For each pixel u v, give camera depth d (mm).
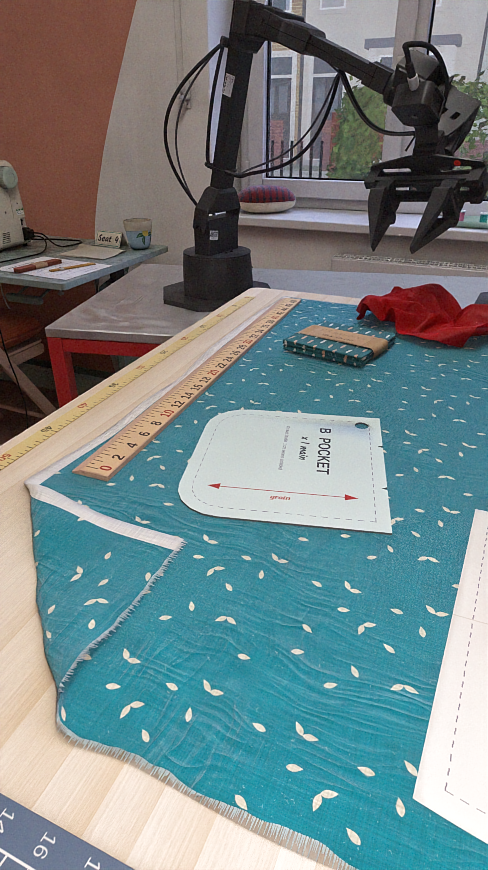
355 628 293
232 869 199
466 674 268
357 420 492
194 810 216
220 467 426
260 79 1981
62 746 238
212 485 405
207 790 222
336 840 207
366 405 522
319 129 862
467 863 200
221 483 407
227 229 997
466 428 483
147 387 559
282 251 1995
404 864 200
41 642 286
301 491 398
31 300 1701
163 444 460
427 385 561
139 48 1871
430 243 1793
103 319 929
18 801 219
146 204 2119
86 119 2058
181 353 641
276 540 354
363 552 344
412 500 391
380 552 344
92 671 270
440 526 366
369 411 511
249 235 2016
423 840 207
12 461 437
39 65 2035
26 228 2008
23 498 395
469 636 288
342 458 437
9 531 363
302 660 276
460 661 275
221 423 488
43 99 2089
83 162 2142
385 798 219
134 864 200
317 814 214
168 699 257
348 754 235
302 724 246
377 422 489
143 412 505
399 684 264
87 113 2046
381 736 241
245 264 995
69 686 261
